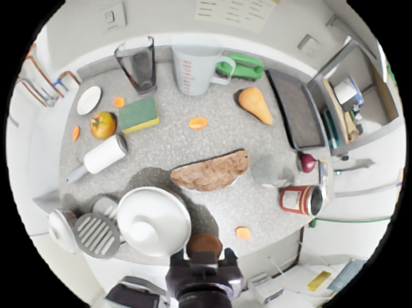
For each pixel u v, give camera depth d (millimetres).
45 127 276
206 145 287
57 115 269
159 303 122
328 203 297
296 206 205
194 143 283
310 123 377
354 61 180
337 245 418
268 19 205
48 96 187
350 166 586
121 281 160
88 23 103
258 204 265
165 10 179
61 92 272
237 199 262
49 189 280
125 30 199
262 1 146
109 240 144
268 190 278
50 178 315
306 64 354
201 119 296
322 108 743
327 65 311
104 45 213
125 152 233
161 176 251
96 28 139
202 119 296
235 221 246
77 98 259
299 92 420
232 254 145
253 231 243
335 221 582
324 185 303
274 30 240
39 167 222
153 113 255
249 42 306
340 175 702
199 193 254
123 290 127
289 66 377
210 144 289
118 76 306
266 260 932
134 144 260
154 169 253
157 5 156
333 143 600
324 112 661
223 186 251
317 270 453
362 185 395
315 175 318
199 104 315
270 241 238
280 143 323
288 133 340
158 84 315
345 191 599
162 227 133
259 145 309
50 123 279
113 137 209
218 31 269
